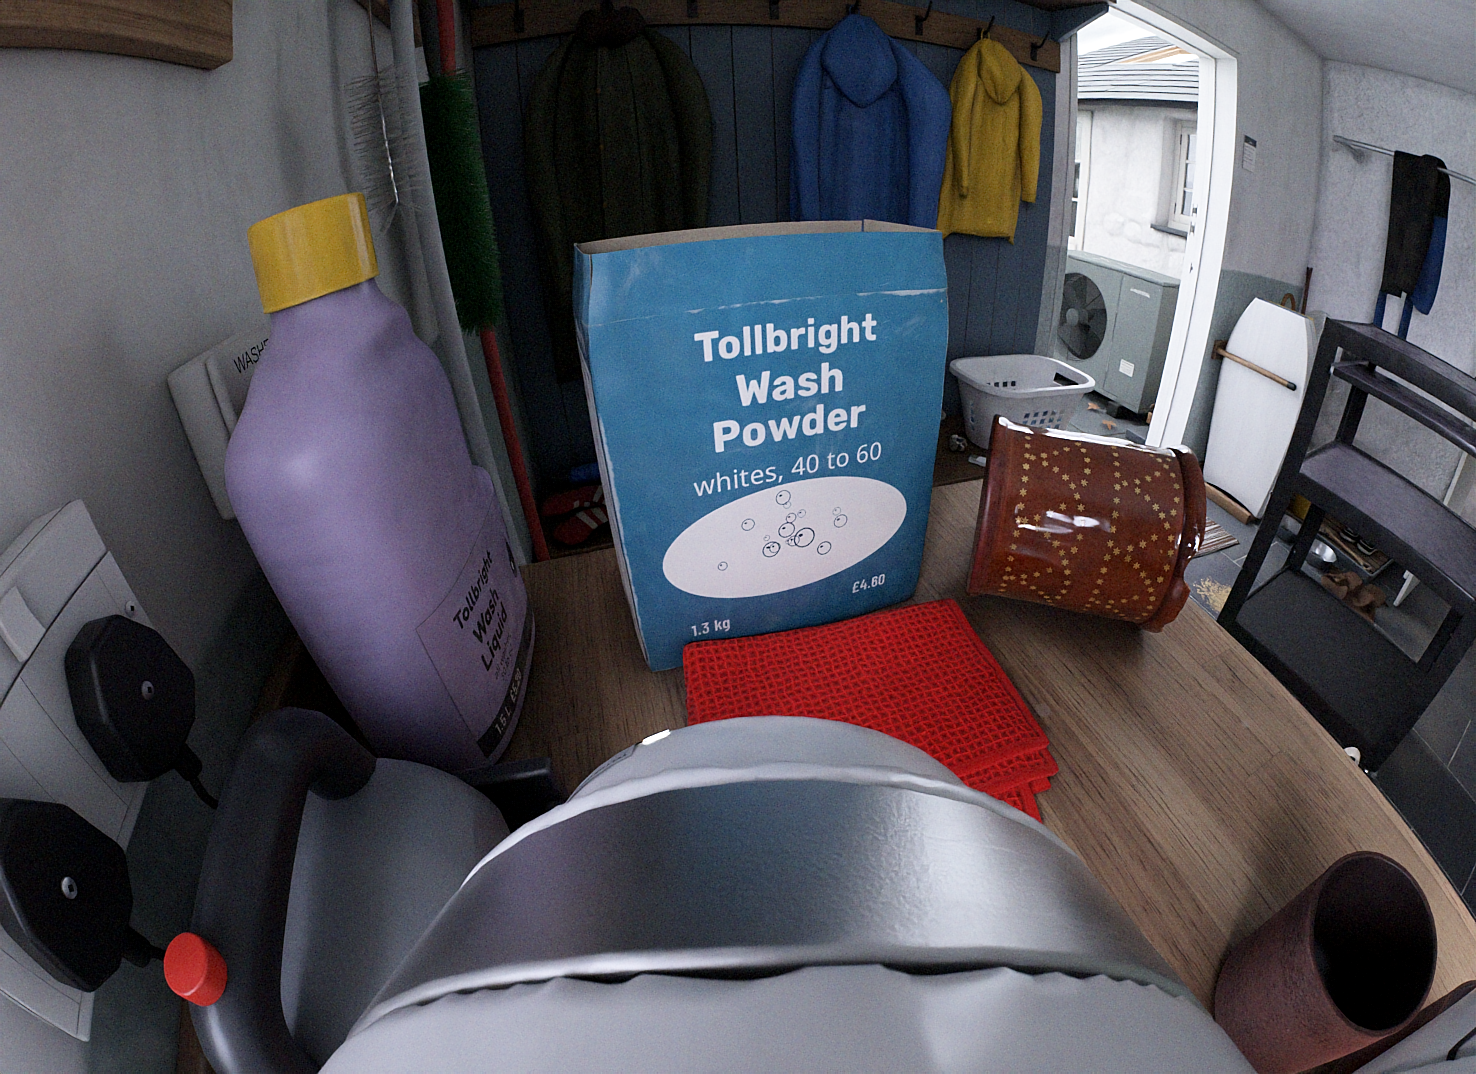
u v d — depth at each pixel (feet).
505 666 0.998
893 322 0.920
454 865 0.507
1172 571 0.952
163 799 0.479
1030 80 3.753
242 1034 0.203
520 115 3.394
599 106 3.252
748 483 0.989
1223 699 0.973
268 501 0.565
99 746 0.307
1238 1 3.617
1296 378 5.420
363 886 0.426
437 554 0.785
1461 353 3.920
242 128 0.729
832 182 4.072
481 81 3.150
